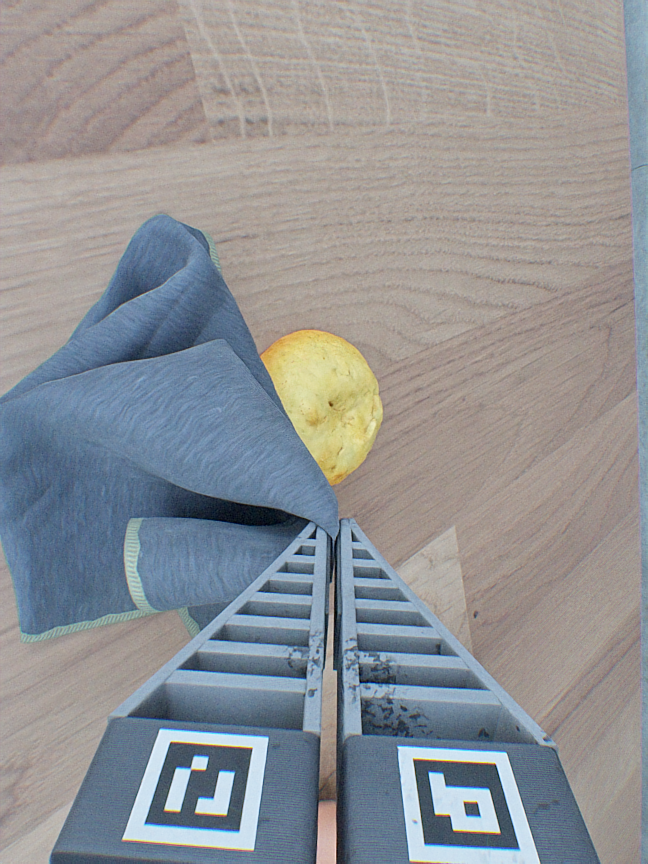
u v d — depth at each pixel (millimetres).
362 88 275
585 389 456
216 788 83
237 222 243
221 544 175
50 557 205
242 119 238
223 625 119
